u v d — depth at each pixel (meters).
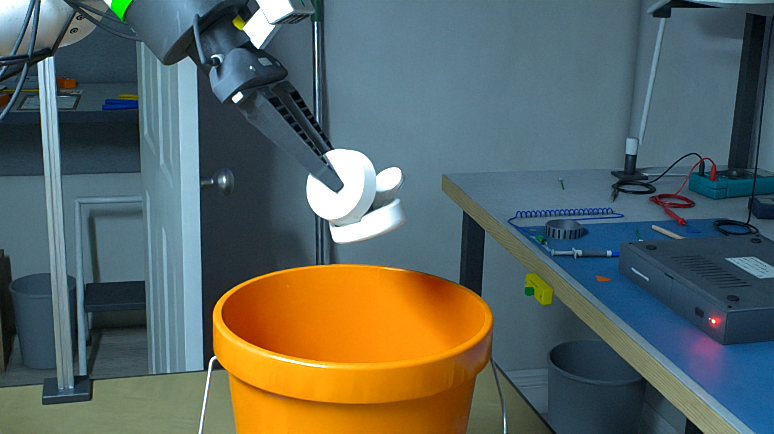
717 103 2.564
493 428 1.377
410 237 2.962
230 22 0.923
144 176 2.646
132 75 3.497
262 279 1.084
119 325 3.747
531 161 2.982
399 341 1.131
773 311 1.429
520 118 2.938
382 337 1.137
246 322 1.067
